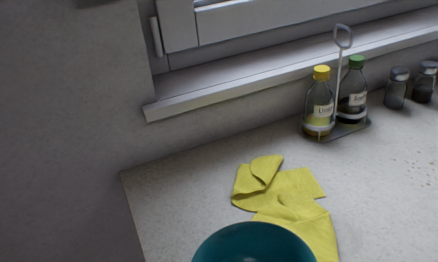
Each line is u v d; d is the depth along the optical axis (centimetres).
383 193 61.7
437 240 53.5
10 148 61.2
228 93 69.8
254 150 73.7
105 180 71.8
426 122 76.7
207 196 64.4
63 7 53.8
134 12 58.1
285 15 78.4
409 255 51.9
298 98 80.8
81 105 62.3
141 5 67.8
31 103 58.9
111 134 67.3
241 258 51.3
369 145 72.1
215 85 70.7
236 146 75.2
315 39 84.7
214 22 72.9
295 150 72.7
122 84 63.3
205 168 70.4
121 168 71.8
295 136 76.4
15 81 56.3
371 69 85.2
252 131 79.0
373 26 88.4
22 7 51.8
